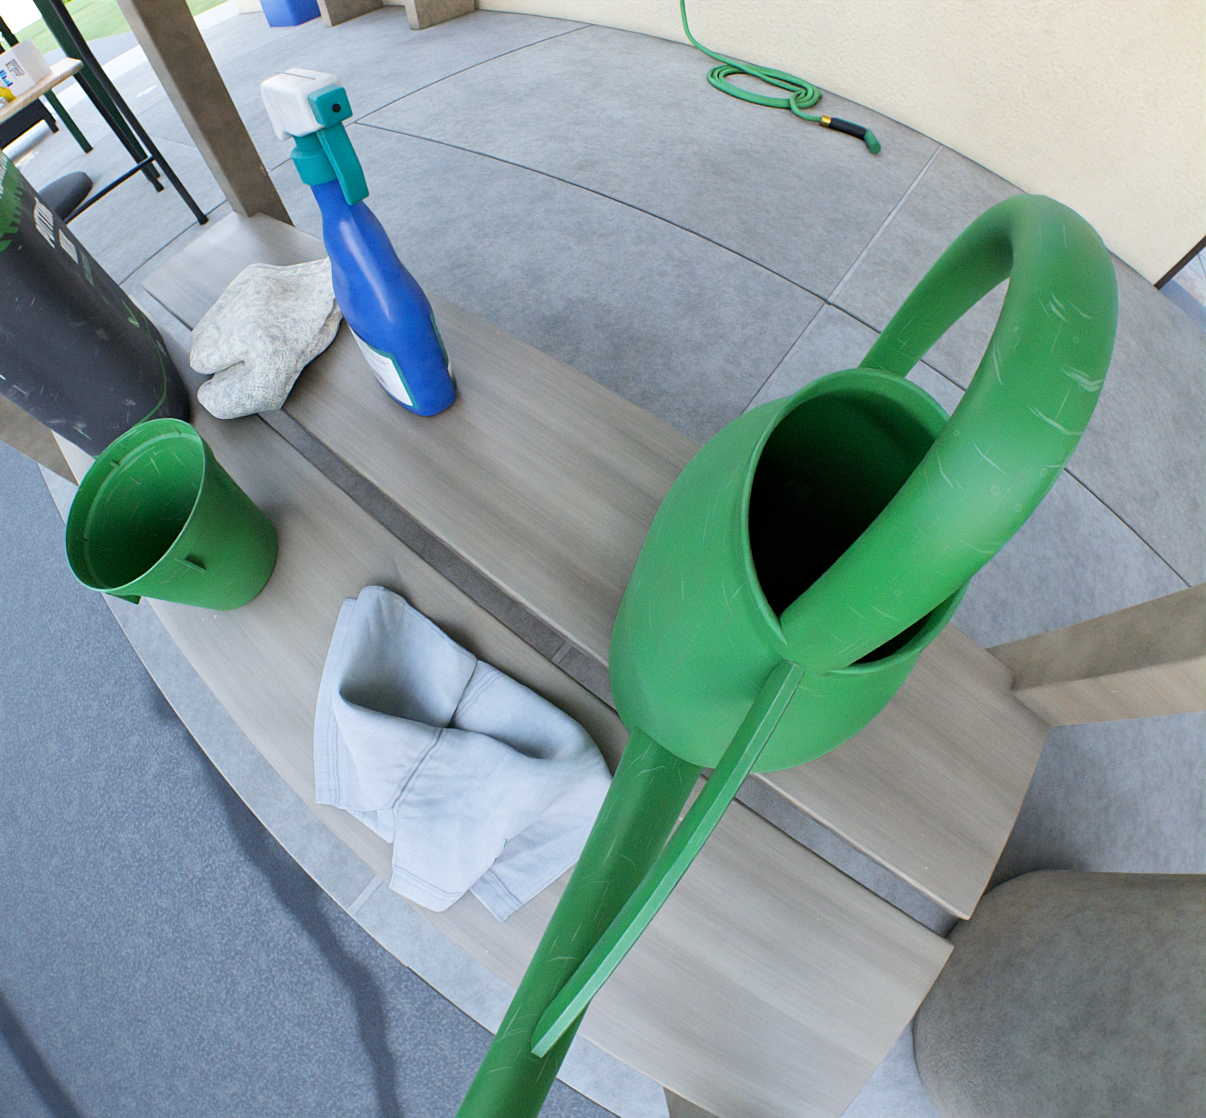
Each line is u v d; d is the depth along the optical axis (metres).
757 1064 0.239
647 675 0.194
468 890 0.285
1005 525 0.081
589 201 0.869
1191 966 0.168
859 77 1.083
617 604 0.353
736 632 0.157
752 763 0.135
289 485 0.388
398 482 0.388
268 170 0.992
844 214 0.883
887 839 0.292
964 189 0.983
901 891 0.460
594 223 0.840
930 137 1.100
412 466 0.393
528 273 0.785
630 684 0.231
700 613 0.169
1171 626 0.199
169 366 0.407
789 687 0.139
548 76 1.143
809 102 1.083
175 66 0.334
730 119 1.039
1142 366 0.776
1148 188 0.757
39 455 0.469
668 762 0.229
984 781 0.302
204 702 0.536
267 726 0.319
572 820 0.299
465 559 0.371
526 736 0.313
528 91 1.097
